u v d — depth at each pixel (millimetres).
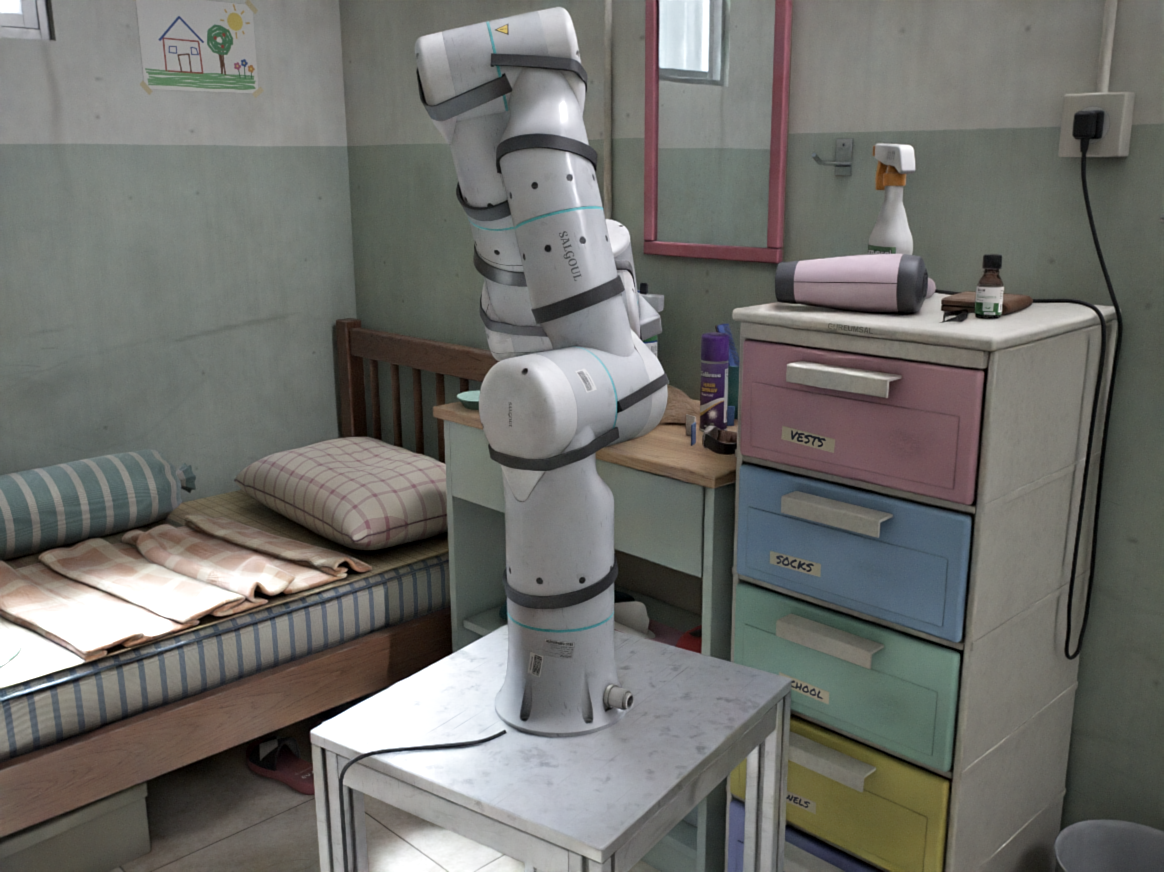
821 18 1814
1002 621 1441
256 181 2693
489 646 1471
